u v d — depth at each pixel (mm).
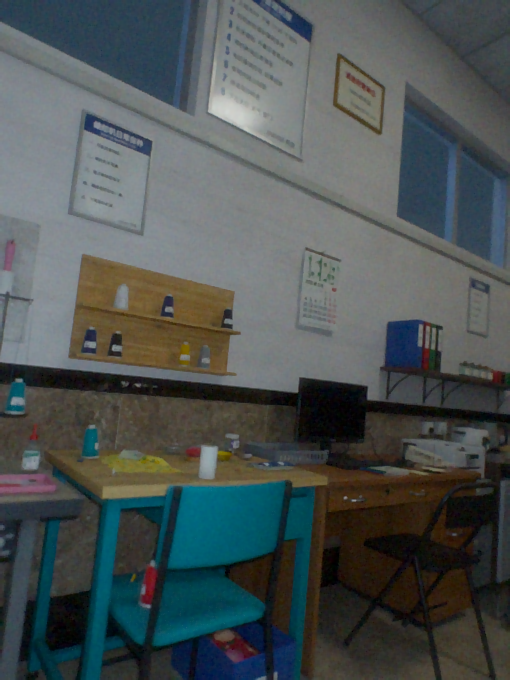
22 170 1789
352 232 2931
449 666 1975
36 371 1775
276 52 2574
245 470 1710
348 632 2182
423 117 3641
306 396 2441
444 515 2354
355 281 2938
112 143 1998
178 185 2195
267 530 1305
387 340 3091
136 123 2074
